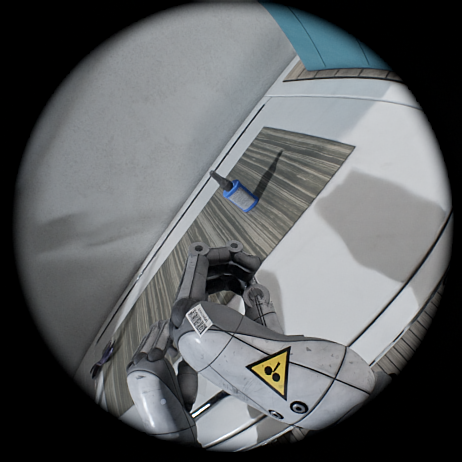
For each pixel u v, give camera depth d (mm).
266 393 80
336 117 324
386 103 263
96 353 639
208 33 413
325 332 208
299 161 340
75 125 392
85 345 711
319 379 72
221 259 152
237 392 92
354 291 206
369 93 292
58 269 526
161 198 572
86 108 387
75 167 434
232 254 155
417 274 169
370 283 198
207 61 447
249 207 371
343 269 224
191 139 528
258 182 394
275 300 268
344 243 235
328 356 78
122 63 374
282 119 433
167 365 199
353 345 184
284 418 80
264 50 485
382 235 208
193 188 600
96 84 372
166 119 476
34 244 461
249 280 165
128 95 414
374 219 221
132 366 202
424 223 180
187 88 460
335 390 69
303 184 313
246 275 162
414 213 191
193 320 99
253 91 533
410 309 161
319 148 320
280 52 504
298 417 74
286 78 489
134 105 430
